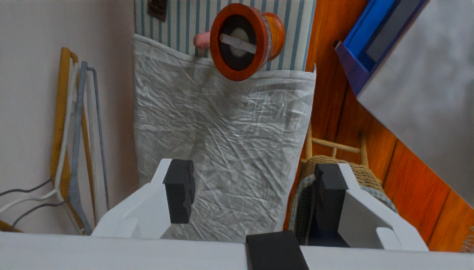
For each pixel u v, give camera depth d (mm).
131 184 897
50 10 530
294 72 432
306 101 452
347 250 66
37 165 561
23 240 70
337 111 1257
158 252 66
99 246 68
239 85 480
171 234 657
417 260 63
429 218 1248
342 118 1257
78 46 606
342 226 102
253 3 435
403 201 1268
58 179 503
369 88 391
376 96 390
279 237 68
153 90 552
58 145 532
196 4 469
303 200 955
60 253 66
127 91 795
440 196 1204
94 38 645
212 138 535
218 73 488
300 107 452
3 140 488
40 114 548
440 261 63
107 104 725
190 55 502
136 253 66
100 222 84
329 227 106
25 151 531
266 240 67
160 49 516
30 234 72
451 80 353
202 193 585
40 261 64
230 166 539
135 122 594
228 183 553
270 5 426
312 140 1157
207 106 517
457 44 340
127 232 81
